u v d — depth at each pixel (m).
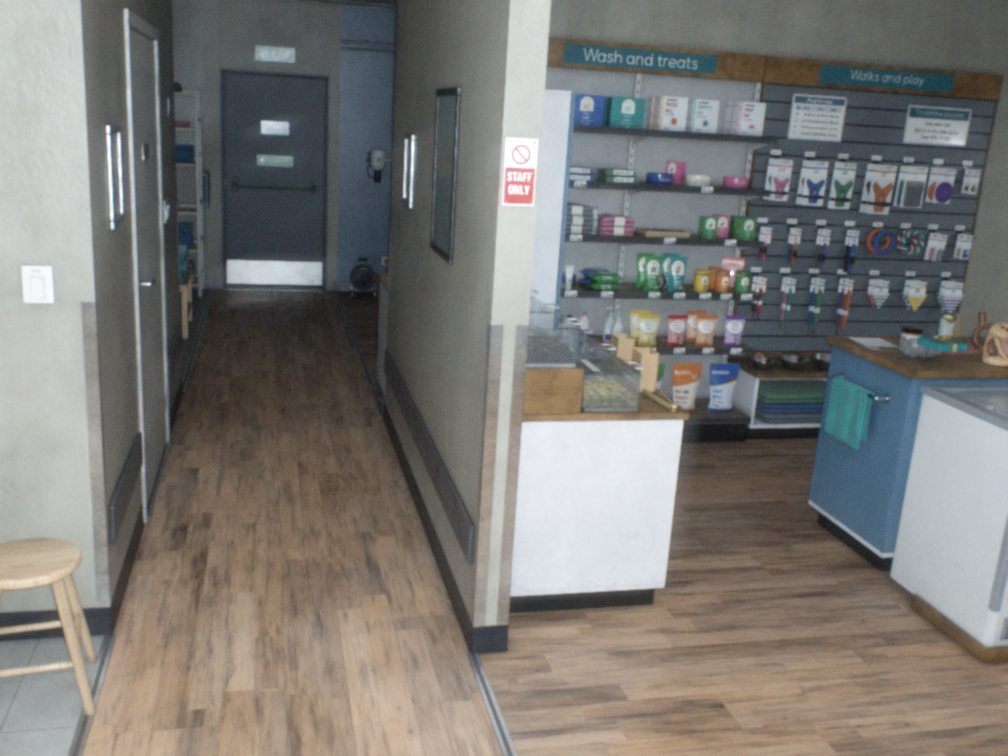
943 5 5.745
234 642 3.283
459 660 3.259
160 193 4.804
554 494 3.479
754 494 4.922
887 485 4.036
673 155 5.568
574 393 3.391
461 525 3.391
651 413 3.481
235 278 9.586
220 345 7.252
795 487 5.056
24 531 3.136
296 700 2.985
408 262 4.772
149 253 4.410
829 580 4.017
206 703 2.942
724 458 5.436
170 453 4.989
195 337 7.437
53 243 2.926
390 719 2.920
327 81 9.142
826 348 6.148
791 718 3.049
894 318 6.202
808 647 3.479
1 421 3.029
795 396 5.786
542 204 4.150
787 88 5.628
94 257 2.989
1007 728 3.067
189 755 2.705
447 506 3.654
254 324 8.006
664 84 5.446
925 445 3.772
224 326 7.870
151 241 4.487
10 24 2.748
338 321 8.313
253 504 4.420
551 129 4.073
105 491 3.175
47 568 2.774
